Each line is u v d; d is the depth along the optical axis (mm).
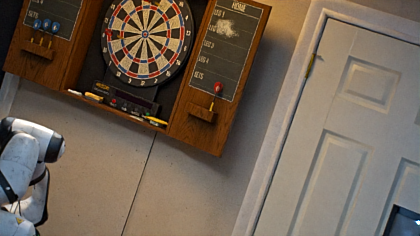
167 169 4817
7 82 5228
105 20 4972
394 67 4390
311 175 4528
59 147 3465
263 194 4590
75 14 4966
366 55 4446
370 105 4435
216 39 4623
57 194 5068
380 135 4395
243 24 4550
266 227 4588
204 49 4654
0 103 5238
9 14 5303
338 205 4455
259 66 4653
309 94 4545
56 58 4991
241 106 4677
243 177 4648
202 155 4744
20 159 3335
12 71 5055
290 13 4606
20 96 5203
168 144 4824
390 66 4397
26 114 5180
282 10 4624
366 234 4391
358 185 4435
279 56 4614
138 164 4885
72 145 5051
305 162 4531
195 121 4634
